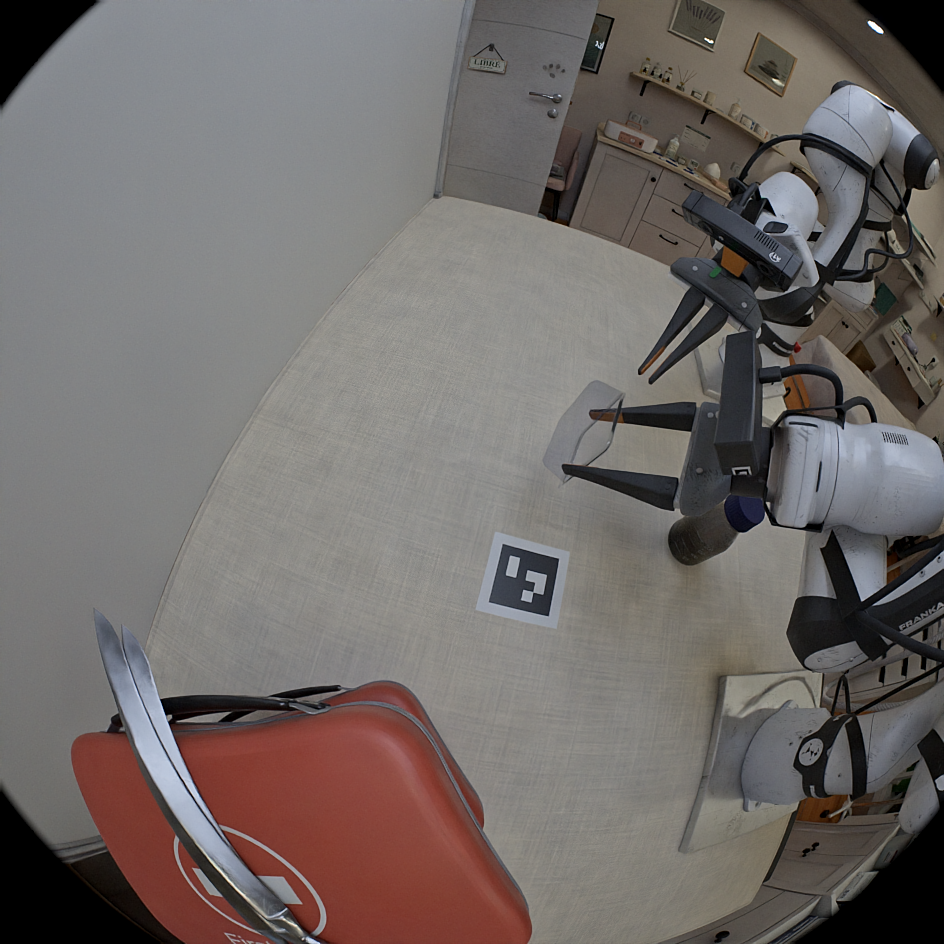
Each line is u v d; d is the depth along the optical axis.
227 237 0.287
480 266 0.718
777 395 0.663
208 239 0.261
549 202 2.497
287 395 0.482
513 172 1.522
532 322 0.642
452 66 0.561
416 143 0.627
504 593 0.394
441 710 0.316
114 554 0.229
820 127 0.169
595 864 0.215
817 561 0.209
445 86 0.594
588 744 0.310
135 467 0.254
